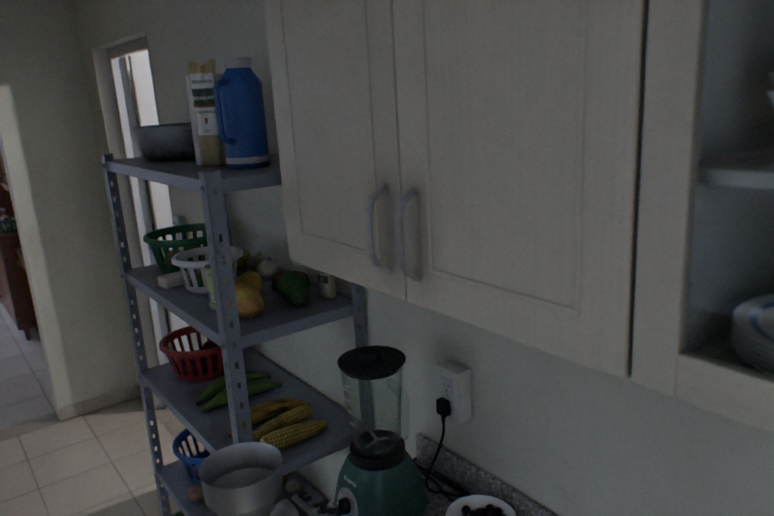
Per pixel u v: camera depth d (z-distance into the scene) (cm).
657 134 59.5
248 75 150.4
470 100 77.9
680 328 61.9
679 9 55.7
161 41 248.0
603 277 67.4
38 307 357.9
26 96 337.3
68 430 364.1
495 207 78.0
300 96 110.1
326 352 189.3
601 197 65.7
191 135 183.6
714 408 60.4
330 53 100.2
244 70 150.4
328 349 187.9
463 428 143.5
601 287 67.9
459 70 78.4
